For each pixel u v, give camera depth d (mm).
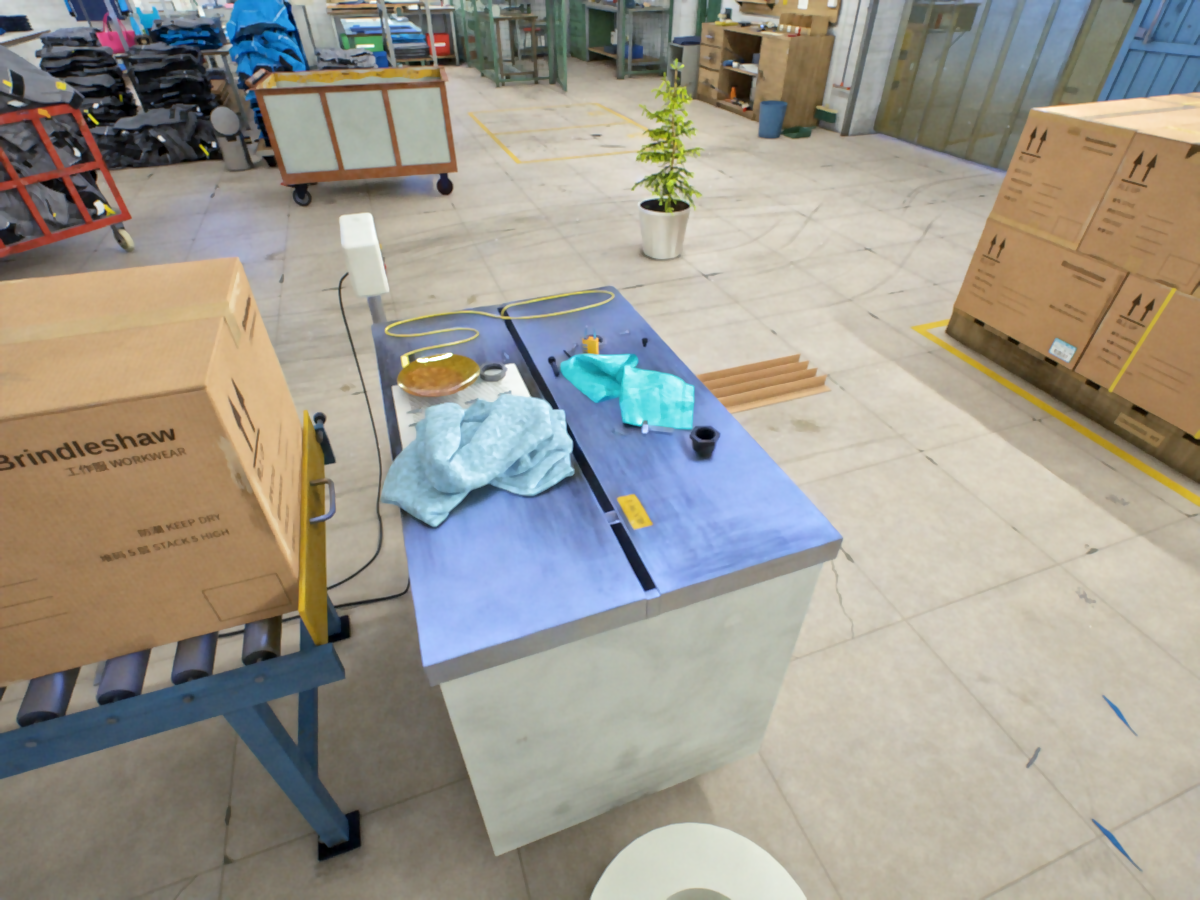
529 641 739
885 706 1451
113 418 659
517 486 926
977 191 4573
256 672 853
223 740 1398
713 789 1309
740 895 1019
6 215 3191
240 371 820
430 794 1305
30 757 802
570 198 4507
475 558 824
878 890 1166
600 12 10032
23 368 693
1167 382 2065
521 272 3458
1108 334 2204
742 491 923
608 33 10253
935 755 1361
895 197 4474
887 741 1386
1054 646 1573
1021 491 2026
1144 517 1929
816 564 866
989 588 1718
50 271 3514
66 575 750
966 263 3515
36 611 766
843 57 5826
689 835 1089
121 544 751
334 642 1596
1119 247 2111
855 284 3302
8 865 1208
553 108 7175
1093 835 1236
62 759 824
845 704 1455
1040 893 1160
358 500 2014
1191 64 3418
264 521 802
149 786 1321
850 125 5925
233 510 776
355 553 1835
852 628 1619
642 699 952
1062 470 2107
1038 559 1799
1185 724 1412
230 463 735
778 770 1339
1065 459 2152
